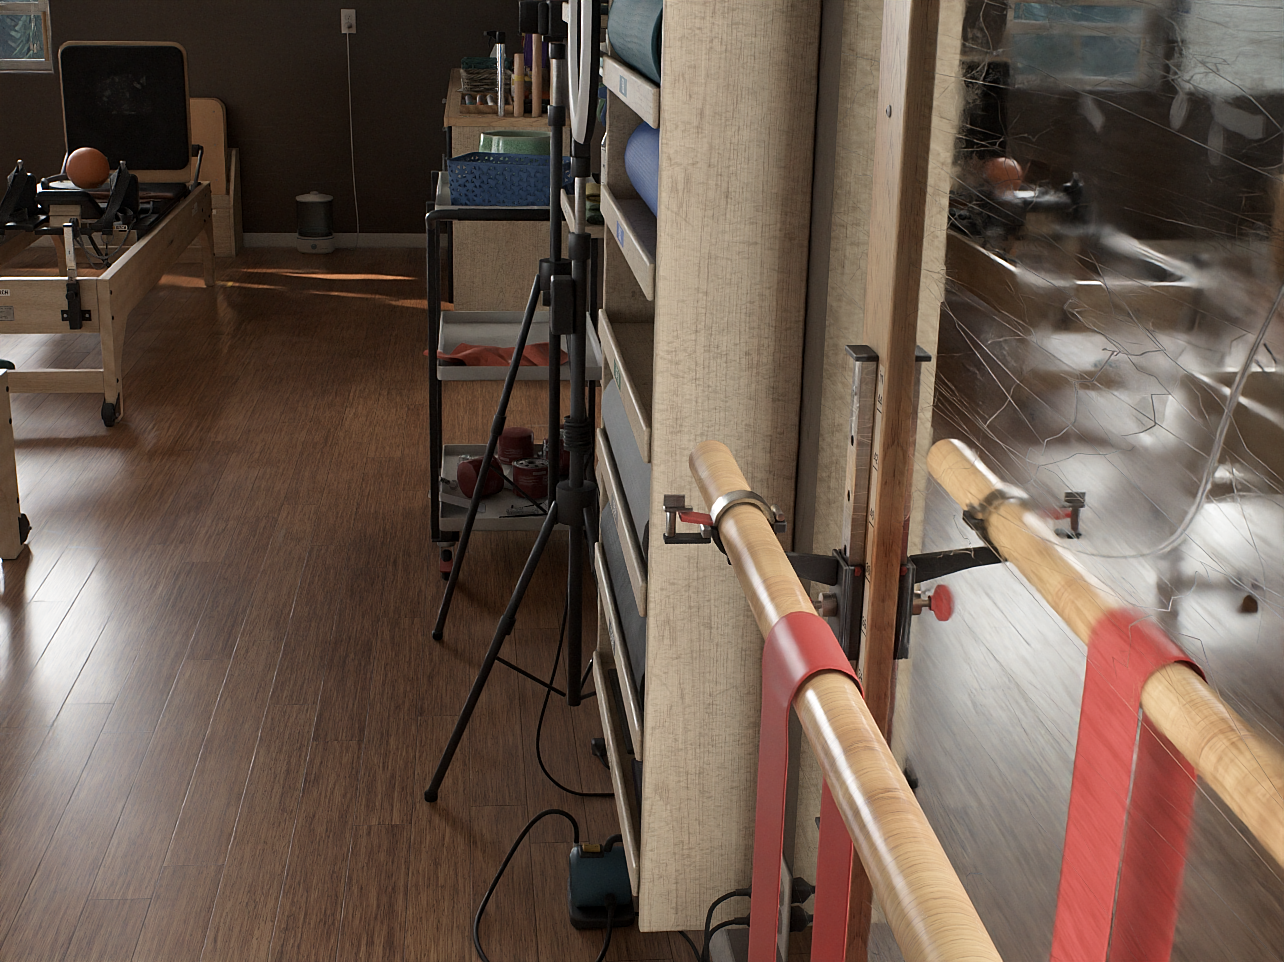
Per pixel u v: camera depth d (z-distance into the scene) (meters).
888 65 1.346
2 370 3.872
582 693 3.314
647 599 1.877
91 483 4.543
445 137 8.233
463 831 2.776
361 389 5.602
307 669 3.392
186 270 7.644
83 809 2.810
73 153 6.423
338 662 3.430
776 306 1.776
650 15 1.778
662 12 1.710
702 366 1.789
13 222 5.821
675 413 1.802
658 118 1.720
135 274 5.428
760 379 1.800
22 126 8.005
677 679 1.900
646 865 1.971
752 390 1.803
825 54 1.675
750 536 1.352
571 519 2.709
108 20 7.897
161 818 2.789
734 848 1.976
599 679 2.515
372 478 4.648
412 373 5.835
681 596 1.869
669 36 1.678
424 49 8.092
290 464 4.757
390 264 7.904
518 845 2.587
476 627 3.629
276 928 2.481
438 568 3.974
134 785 2.897
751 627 1.889
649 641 1.882
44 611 3.652
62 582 3.823
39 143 8.039
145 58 6.927
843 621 1.454
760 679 1.911
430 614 3.694
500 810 2.848
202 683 3.313
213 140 7.954
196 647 3.485
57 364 5.847
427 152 8.246
